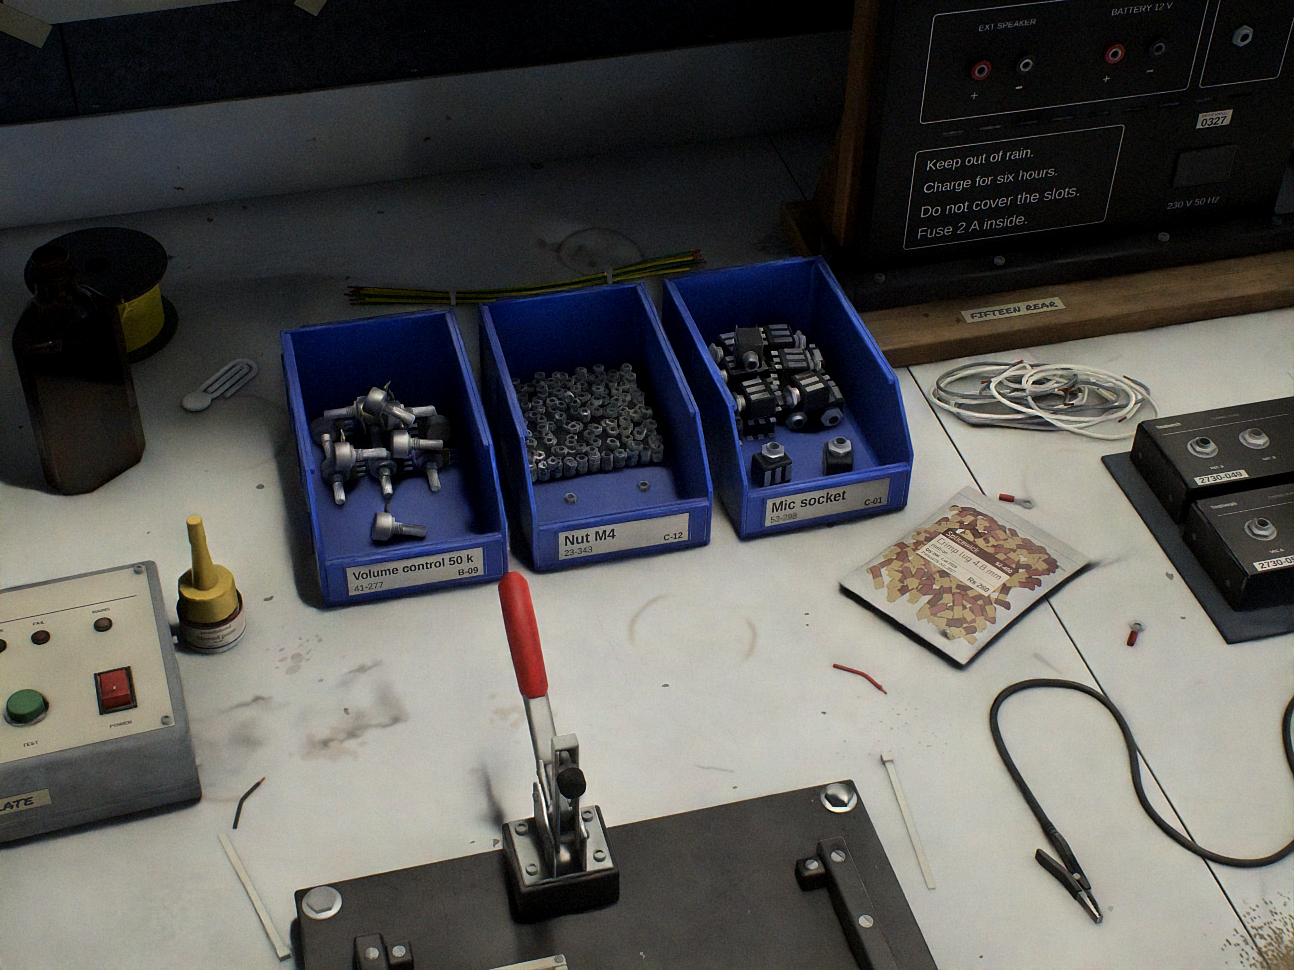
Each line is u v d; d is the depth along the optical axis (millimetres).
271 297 1298
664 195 1401
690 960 879
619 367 1226
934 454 1186
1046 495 1159
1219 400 1231
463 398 1158
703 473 1096
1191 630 1075
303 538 1119
